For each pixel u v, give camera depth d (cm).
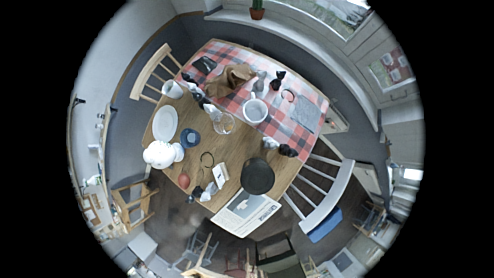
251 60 41.2
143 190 93.0
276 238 108.2
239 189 39.3
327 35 24.5
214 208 39.1
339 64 30.9
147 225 109.4
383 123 23.5
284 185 39.2
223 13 33.0
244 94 40.5
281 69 40.8
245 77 37.2
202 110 40.6
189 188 39.5
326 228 76.8
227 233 109.6
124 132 53.3
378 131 30.2
